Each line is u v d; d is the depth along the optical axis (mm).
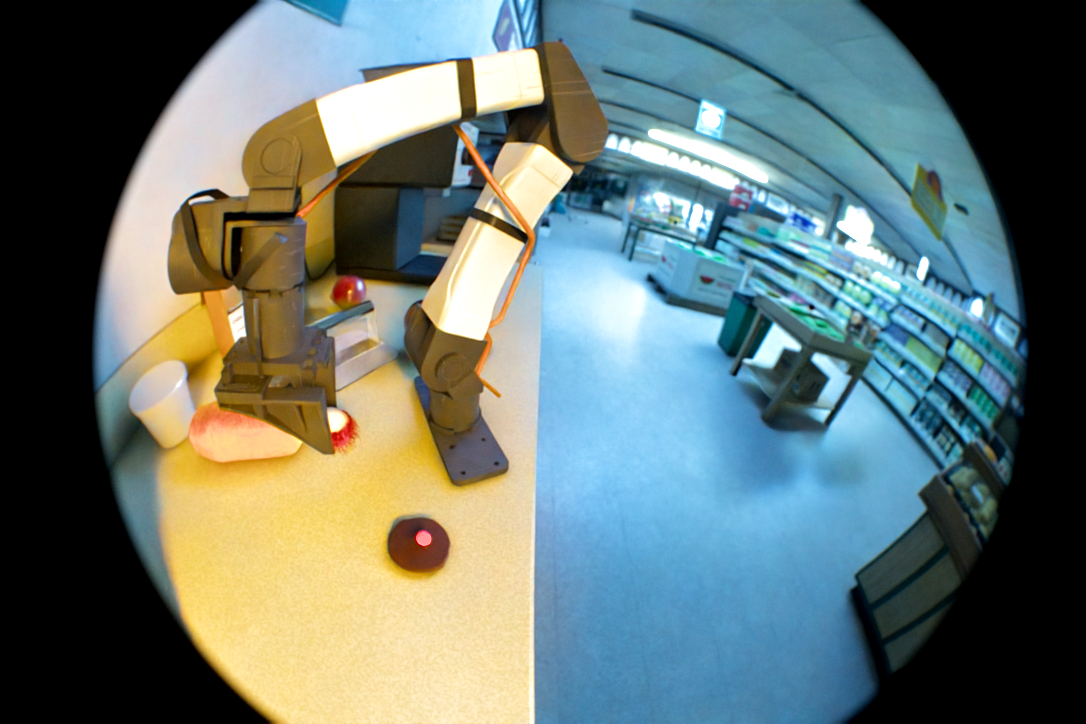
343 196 625
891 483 1623
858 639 618
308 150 137
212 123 204
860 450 1990
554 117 227
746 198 7827
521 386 501
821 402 2225
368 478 298
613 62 3974
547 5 2323
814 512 1389
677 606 941
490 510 307
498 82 195
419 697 129
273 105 333
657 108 6102
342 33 385
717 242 8519
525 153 253
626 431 1810
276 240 156
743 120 4671
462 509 300
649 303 3906
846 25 801
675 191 15172
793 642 725
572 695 618
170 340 249
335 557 211
